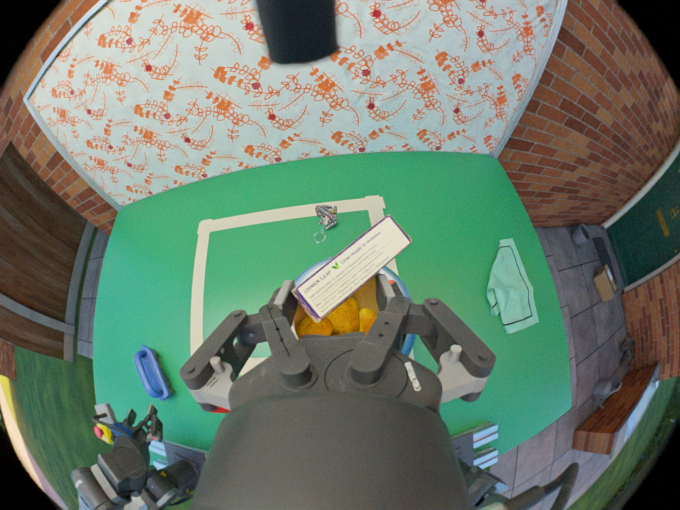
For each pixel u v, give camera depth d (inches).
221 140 22.87
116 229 25.68
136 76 11.46
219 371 3.47
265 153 26.23
